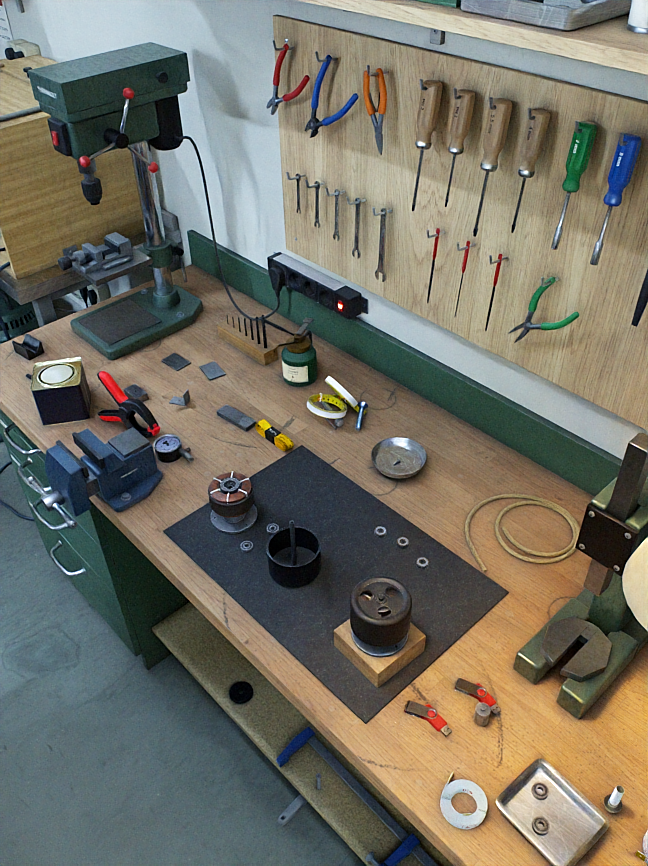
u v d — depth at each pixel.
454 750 1.066
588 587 1.023
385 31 1.320
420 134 1.286
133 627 1.953
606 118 1.078
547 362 1.366
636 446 0.857
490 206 1.301
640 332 1.197
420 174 1.384
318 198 1.593
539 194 1.218
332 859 1.703
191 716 1.976
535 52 1.134
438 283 1.478
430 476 1.489
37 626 2.199
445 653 1.186
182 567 1.329
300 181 1.644
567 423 1.426
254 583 1.295
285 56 1.500
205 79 1.762
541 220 1.238
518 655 1.132
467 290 1.430
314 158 1.576
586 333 1.274
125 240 1.765
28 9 2.239
